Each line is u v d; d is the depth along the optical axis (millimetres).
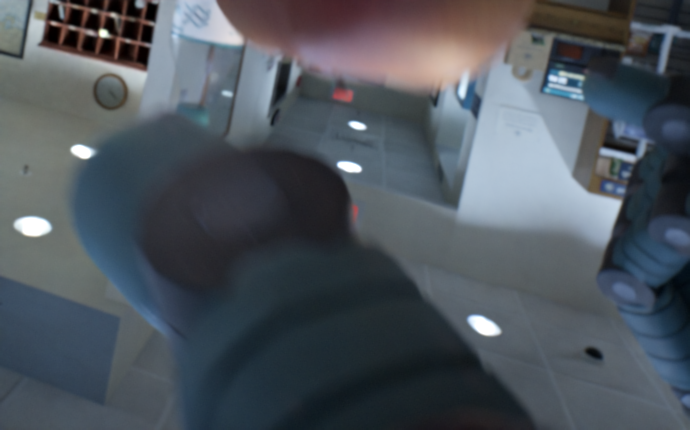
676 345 362
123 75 5458
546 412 3322
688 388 368
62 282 2929
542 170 4655
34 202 3699
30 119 5209
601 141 4230
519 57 4481
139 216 98
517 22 119
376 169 6004
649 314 361
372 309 74
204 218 93
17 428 2563
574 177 4550
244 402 69
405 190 5543
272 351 71
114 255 106
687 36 4096
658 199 343
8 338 2889
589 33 4168
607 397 3561
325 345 70
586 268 4596
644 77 353
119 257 105
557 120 4623
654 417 3459
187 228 93
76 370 2807
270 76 5707
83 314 2793
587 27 4170
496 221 4740
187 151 112
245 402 69
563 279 4635
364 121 7970
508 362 3726
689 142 338
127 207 106
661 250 338
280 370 69
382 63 117
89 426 2644
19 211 3551
